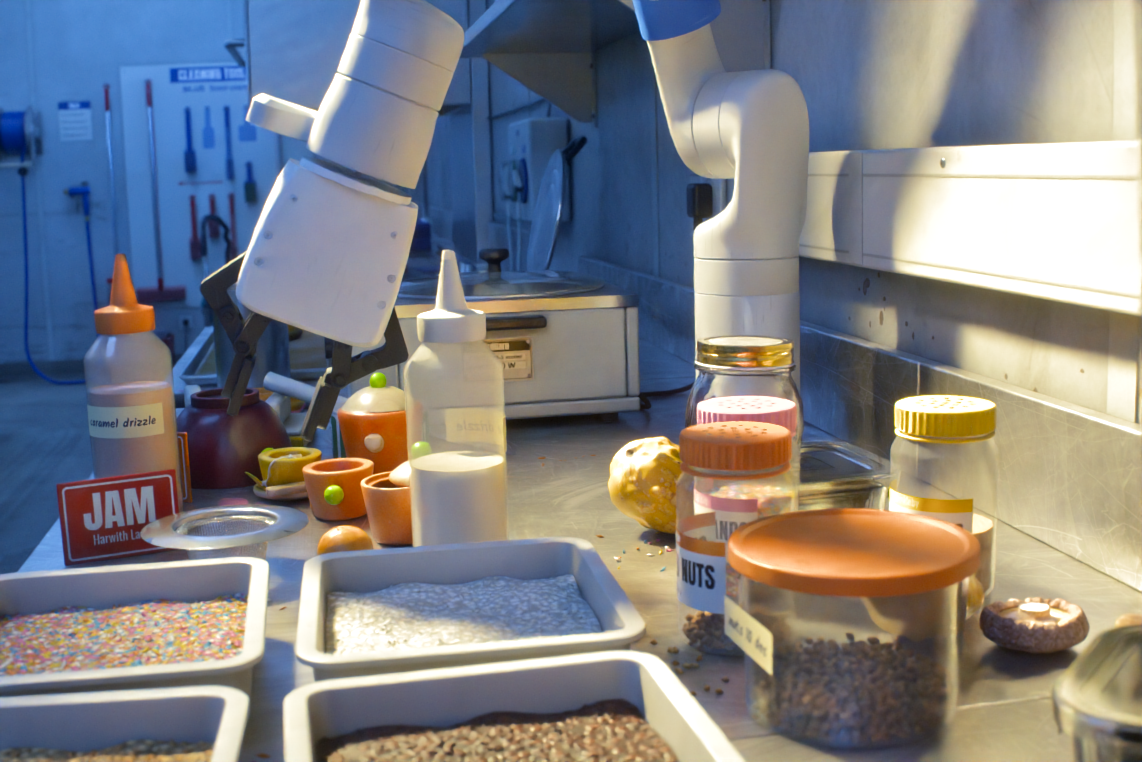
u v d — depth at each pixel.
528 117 3.148
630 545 0.938
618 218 2.258
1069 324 0.888
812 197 1.229
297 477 1.086
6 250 7.894
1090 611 0.764
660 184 1.964
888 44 1.147
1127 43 0.794
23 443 6.024
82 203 7.942
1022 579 0.829
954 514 0.776
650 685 0.587
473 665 0.630
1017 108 0.937
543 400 1.363
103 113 7.886
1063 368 0.899
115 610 0.746
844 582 0.574
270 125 0.834
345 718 0.581
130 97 7.891
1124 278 0.744
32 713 0.562
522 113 3.251
